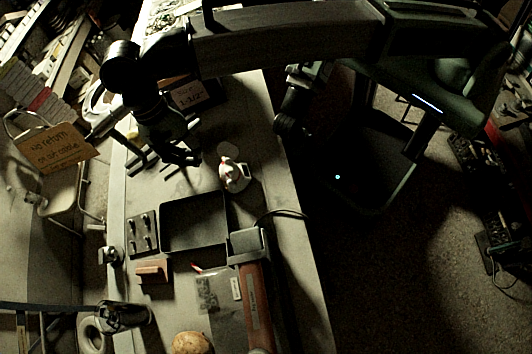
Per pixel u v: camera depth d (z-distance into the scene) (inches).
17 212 45.17
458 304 41.73
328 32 12.38
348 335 44.59
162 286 24.56
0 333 29.91
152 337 22.40
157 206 28.56
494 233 43.07
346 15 12.27
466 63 16.99
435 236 48.73
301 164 61.89
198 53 11.59
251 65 13.23
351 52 14.02
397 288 46.37
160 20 41.43
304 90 23.52
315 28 11.98
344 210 51.03
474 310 40.17
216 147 30.24
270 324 17.00
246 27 11.37
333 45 13.27
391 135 49.31
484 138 53.77
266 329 16.48
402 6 12.71
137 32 46.76
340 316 46.54
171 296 23.97
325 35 12.52
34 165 53.67
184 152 19.81
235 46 11.85
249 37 11.59
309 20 11.81
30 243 46.75
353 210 45.85
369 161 48.04
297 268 22.84
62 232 58.59
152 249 26.15
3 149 43.92
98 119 17.32
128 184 30.73
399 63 21.74
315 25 11.83
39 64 48.96
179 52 11.46
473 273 43.40
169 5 44.73
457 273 44.40
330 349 19.25
